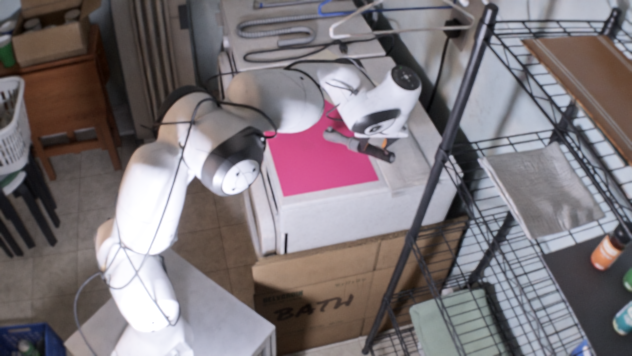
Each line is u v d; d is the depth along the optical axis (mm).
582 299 792
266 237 1517
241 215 2323
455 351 1407
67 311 1912
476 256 1678
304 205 1330
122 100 2483
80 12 1910
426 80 1841
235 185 748
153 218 766
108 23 2130
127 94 2282
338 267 1568
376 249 1559
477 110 1532
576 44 760
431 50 1758
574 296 796
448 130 984
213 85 2586
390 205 1445
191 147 748
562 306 1236
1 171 1681
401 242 1573
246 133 748
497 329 1592
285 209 1320
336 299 1697
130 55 2157
